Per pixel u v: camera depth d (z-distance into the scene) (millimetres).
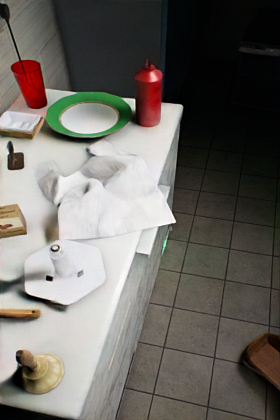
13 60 1517
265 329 1666
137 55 1856
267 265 1872
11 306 856
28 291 855
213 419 1449
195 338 1644
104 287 883
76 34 1834
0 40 1414
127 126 1266
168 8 1670
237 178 2258
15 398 736
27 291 855
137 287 1190
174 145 1362
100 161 1080
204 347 1618
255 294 1772
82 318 835
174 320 1697
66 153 1184
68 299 841
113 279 896
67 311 846
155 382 1535
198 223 2045
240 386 1520
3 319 837
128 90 2036
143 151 1185
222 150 2421
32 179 1113
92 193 959
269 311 1720
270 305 1739
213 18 2847
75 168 1140
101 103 1326
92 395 829
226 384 1525
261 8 2555
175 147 1409
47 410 724
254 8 2738
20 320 835
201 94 2816
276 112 2560
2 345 801
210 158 2374
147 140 1218
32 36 1620
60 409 722
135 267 1054
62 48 1912
